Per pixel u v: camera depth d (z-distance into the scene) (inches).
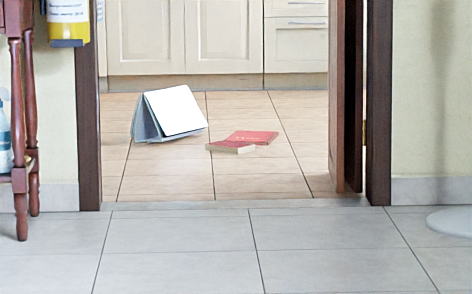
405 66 171.97
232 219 168.46
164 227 164.65
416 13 170.80
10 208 173.05
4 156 158.25
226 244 155.95
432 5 170.70
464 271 143.50
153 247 154.97
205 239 158.43
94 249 154.32
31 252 153.34
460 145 174.10
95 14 173.60
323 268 145.16
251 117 250.69
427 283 139.03
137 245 155.99
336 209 173.49
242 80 287.80
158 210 173.97
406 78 172.25
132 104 269.09
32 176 169.78
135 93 285.18
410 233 160.40
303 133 232.26
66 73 170.47
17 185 156.84
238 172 198.52
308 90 287.09
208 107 263.92
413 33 171.24
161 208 175.08
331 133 189.90
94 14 171.78
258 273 143.44
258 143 221.18
